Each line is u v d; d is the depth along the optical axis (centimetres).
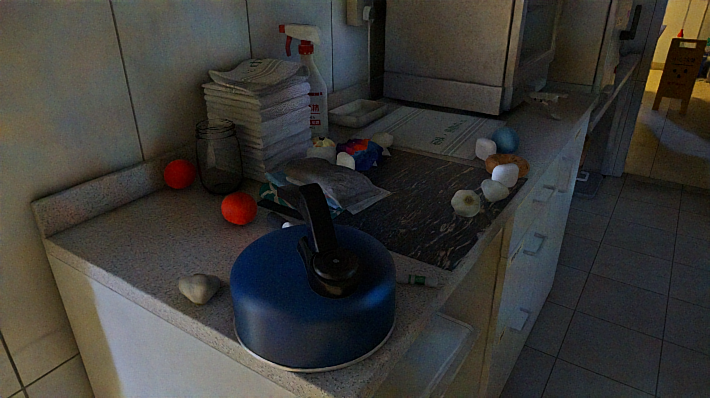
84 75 77.0
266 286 51.7
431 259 70.5
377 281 53.1
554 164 123.3
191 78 94.1
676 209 265.7
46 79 72.5
